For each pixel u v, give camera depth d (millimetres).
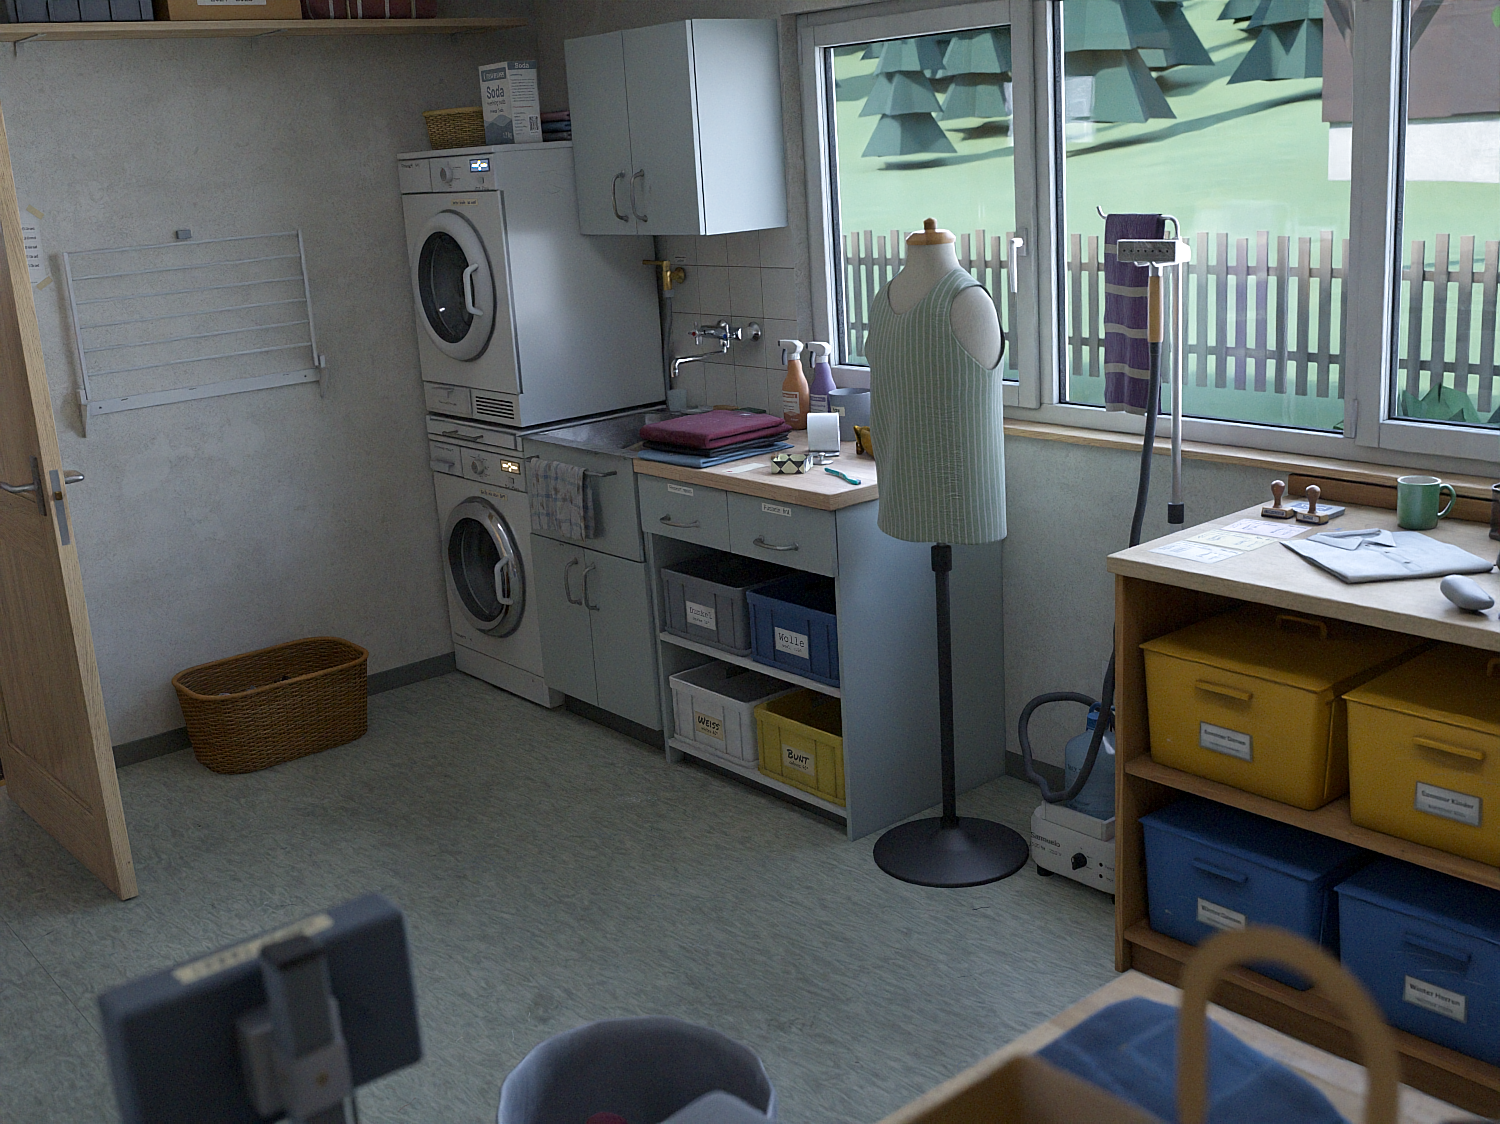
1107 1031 1349
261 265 4791
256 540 4922
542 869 3898
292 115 4777
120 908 3821
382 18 4660
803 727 4004
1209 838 3055
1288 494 3437
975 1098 802
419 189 4913
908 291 3467
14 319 3492
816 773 4006
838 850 3900
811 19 4334
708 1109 1130
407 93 5007
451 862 3968
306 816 4306
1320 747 2817
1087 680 4001
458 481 5130
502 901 3743
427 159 4839
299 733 4711
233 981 995
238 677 4916
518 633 5036
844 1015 3163
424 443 5248
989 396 3426
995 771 4261
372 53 4909
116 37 4348
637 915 3633
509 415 4794
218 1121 1003
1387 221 3167
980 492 3472
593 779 4440
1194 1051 729
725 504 4016
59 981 3482
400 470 5206
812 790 4031
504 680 5181
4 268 3470
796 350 4468
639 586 4402
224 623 4898
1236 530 3139
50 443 3563
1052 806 3604
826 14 4286
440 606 5386
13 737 4388
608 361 4919
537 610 4870
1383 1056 649
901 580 3903
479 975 3407
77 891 3927
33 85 4290
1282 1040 1407
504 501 4925
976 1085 801
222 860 4059
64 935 3698
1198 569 2890
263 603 4971
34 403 3526
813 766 4014
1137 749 3152
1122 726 3108
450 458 5127
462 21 4794
